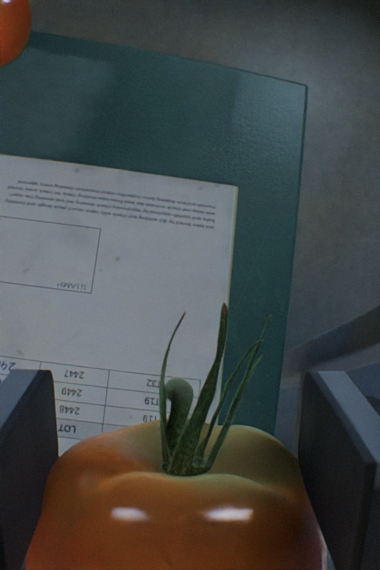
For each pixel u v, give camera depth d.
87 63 0.353
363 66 1.335
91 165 0.335
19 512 0.078
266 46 1.304
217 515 0.080
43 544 0.088
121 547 0.078
